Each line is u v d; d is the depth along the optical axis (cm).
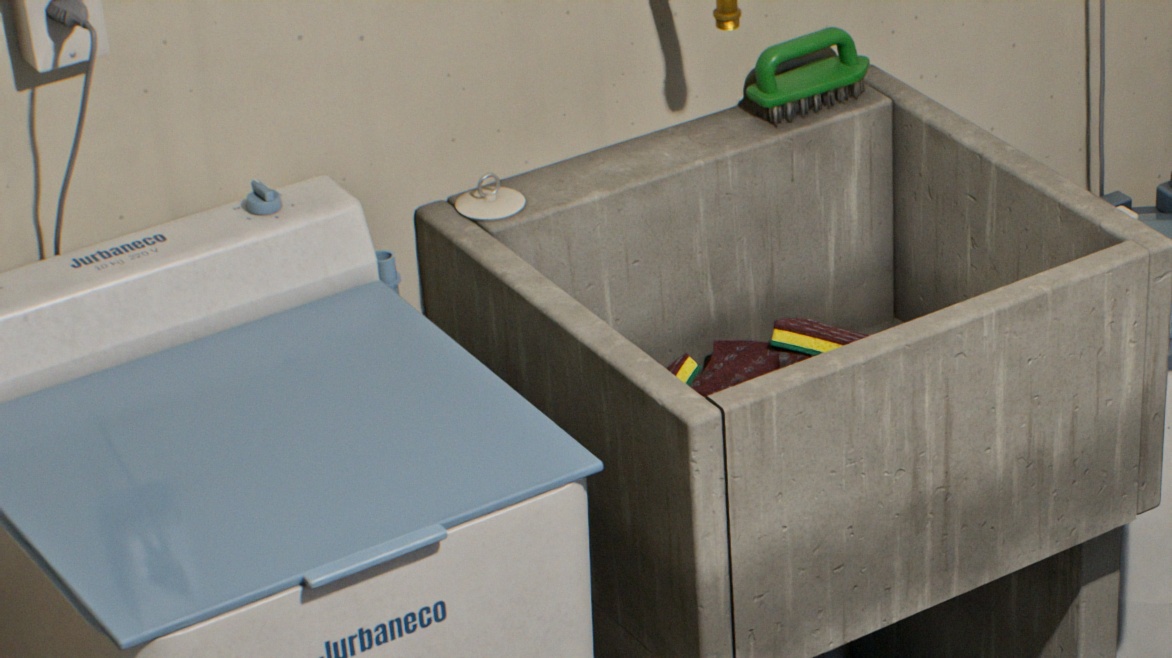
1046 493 326.6
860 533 312.1
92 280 295.3
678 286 342.0
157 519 274.6
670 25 336.2
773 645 312.3
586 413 309.1
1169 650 375.9
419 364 297.1
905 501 313.8
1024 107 375.0
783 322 344.4
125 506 276.4
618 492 309.5
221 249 301.5
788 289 352.3
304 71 311.0
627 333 340.8
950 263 350.7
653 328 342.7
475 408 290.2
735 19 317.8
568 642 291.2
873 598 318.0
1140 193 395.1
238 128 309.5
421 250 329.2
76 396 292.4
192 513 275.4
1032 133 378.0
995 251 342.0
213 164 309.8
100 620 261.8
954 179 343.7
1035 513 327.1
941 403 310.0
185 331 300.9
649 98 339.4
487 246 319.4
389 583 273.7
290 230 305.2
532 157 333.5
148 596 264.6
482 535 277.5
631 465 304.6
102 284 295.4
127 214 306.6
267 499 277.3
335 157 318.2
